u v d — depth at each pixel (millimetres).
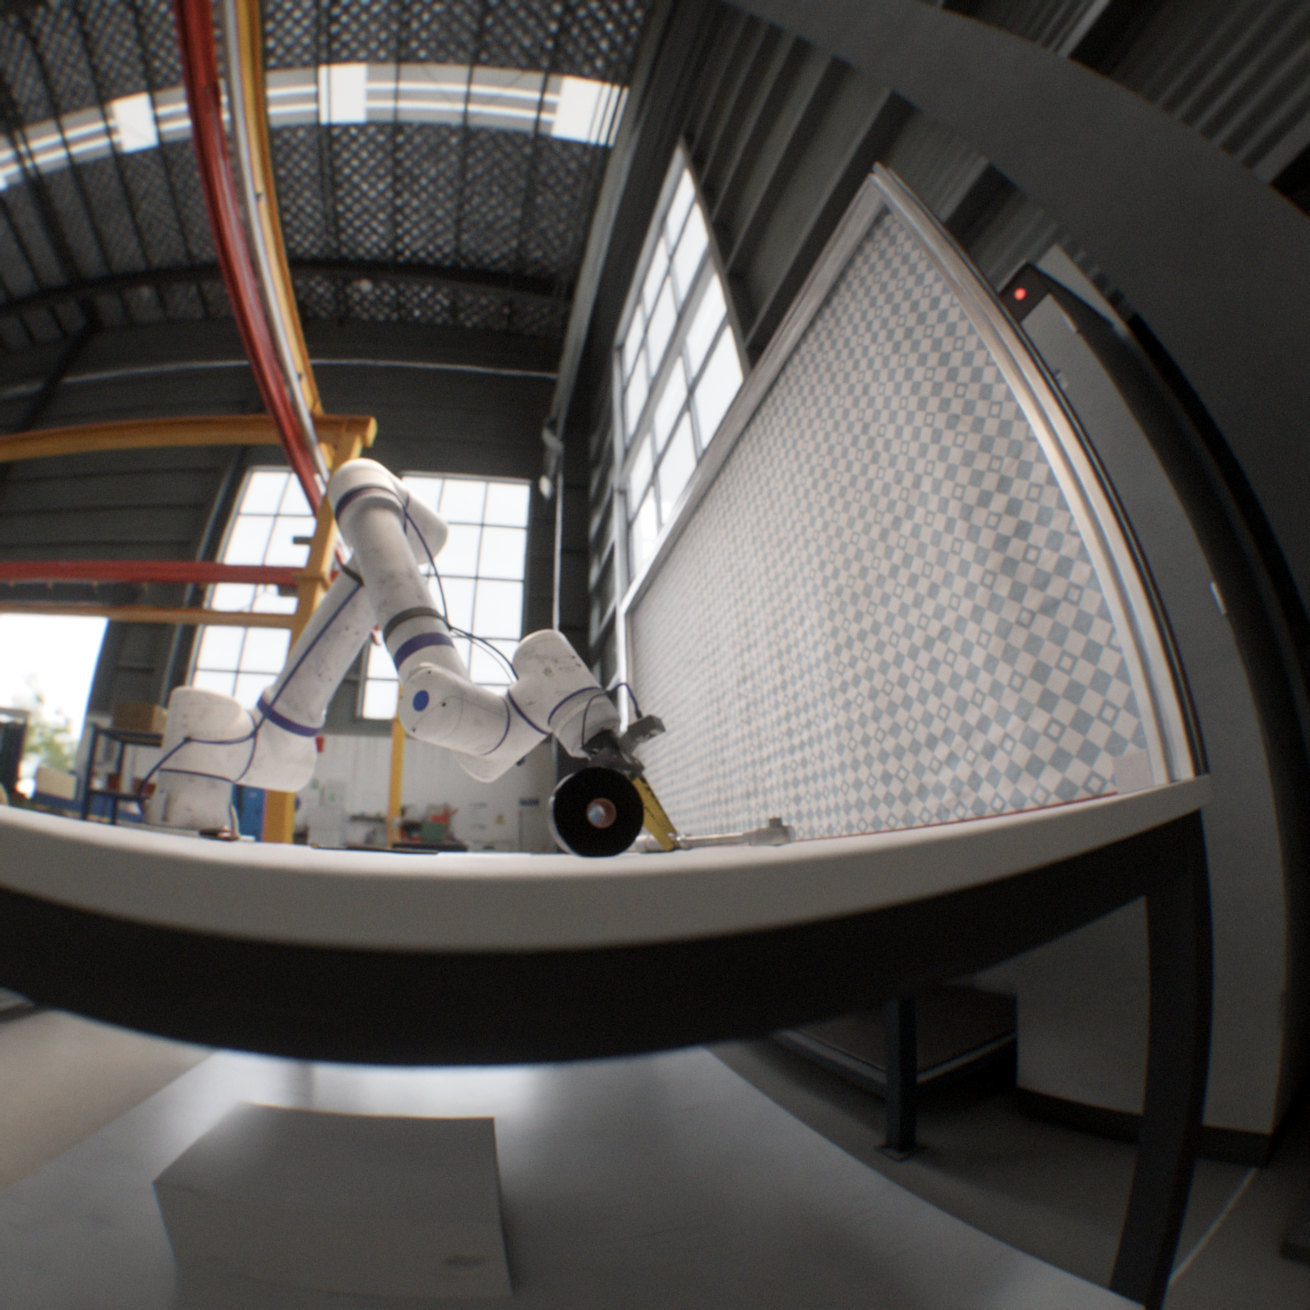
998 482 576
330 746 9171
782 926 196
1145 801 275
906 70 968
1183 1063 237
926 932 211
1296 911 445
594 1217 494
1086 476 416
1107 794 428
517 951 168
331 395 12501
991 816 572
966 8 1178
